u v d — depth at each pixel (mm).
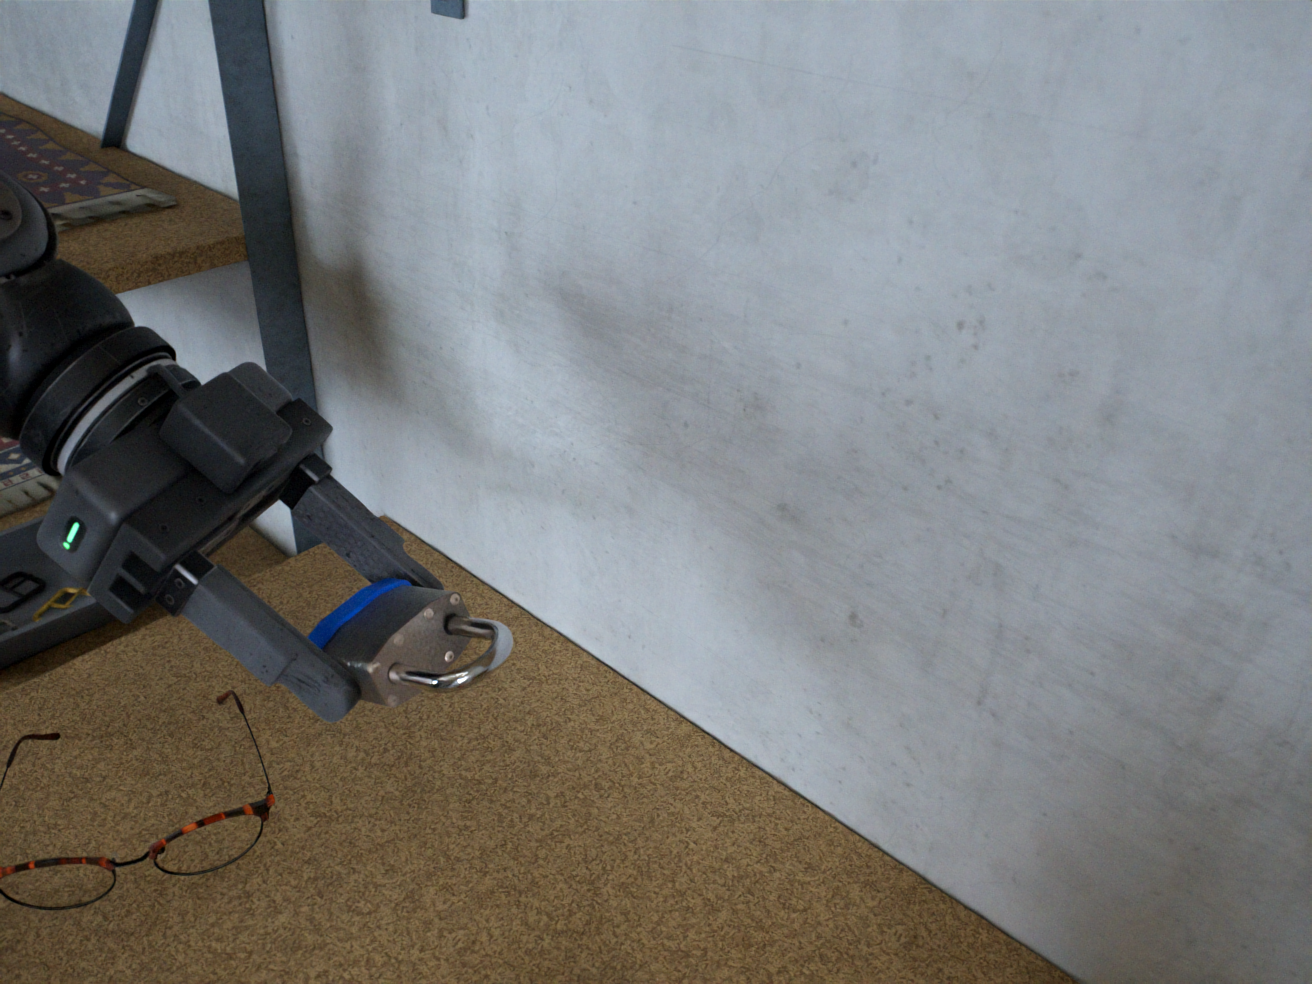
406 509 762
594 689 639
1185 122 325
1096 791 446
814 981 485
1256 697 382
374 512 798
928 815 520
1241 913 420
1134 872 448
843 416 461
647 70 460
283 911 501
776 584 530
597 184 507
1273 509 352
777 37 410
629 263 513
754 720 584
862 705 522
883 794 536
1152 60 325
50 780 558
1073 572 413
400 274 651
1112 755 433
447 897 512
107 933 485
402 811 555
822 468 480
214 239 683
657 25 447
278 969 475
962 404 418
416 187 606
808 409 472
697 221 474
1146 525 385
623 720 619
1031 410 399
